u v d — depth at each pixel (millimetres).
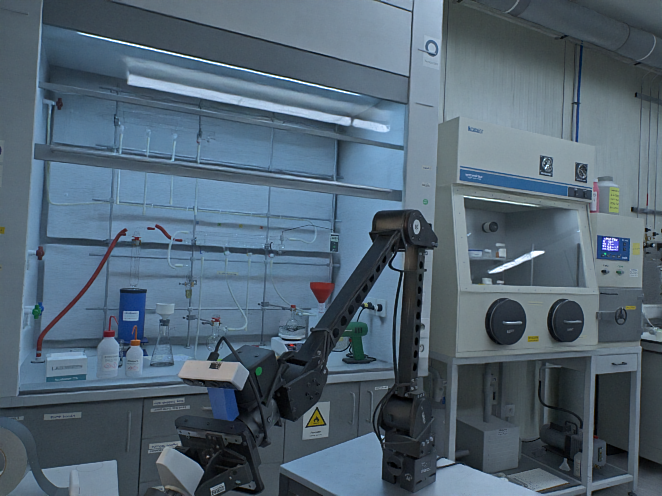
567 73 3897
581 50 3916
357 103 2554
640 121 4259
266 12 1882
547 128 3795
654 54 3673
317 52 1978
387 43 2127
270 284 2707
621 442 3554
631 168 4258
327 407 2021
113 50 2028
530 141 2670
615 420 3604
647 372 3413
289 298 2757
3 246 1499
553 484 2812
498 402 3467
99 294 2327
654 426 3351
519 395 3656
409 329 994
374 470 1058
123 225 2375
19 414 1542
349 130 2825
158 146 2447
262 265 2687
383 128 2472
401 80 2164
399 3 2152
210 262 2561
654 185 4405
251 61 1860
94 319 2318
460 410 3405
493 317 2407
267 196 2700
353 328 2244
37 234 2173
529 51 3710
